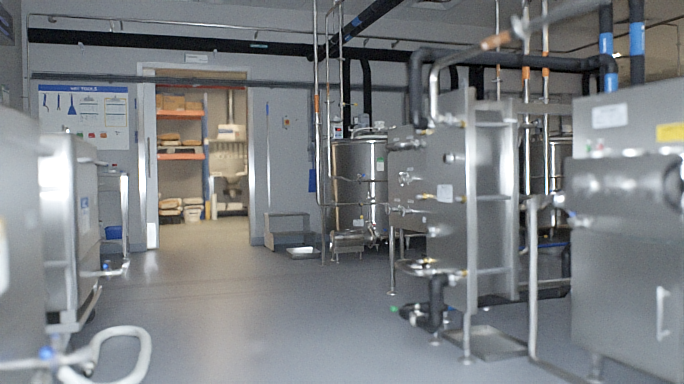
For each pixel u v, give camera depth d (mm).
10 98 4995
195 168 11103
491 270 2274
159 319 3052
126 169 5802
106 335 2656
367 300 3445
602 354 1912
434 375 2136
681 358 1615
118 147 5760
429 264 2561
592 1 1397
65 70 5582
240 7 6172
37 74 5430
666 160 1436
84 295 2417
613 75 2553
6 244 1254
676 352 1625
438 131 2445
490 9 6461
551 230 6366
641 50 2601
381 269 4564
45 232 2205
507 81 7398
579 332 2020
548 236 6667
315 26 4689
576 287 2031
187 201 10324
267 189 6320
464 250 2256
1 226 1217
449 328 2785
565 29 7401
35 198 1552
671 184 1423
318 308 3258
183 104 10418
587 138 1981
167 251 5894
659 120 1684
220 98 11242
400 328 2803
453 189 2331
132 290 3856
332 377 2136
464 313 2279
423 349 2459
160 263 5068
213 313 3174
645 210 1505
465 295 2257
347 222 5480
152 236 6068
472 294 2241
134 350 2502
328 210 5716
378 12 4335
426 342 2560
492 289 2321
